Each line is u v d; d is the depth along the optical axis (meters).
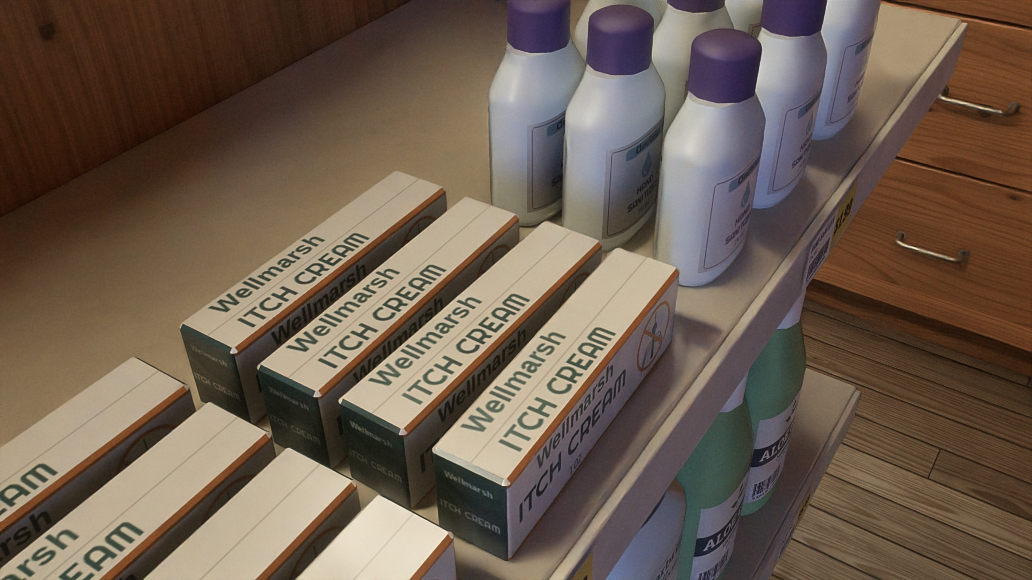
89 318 0.351
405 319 0.299
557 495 0.283
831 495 1.683
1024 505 1.664
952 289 1.823
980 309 1.813
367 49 0.525
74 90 0.414
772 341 0.548
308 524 0.237
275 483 0.247
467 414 0.265
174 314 0.352
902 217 1.801
